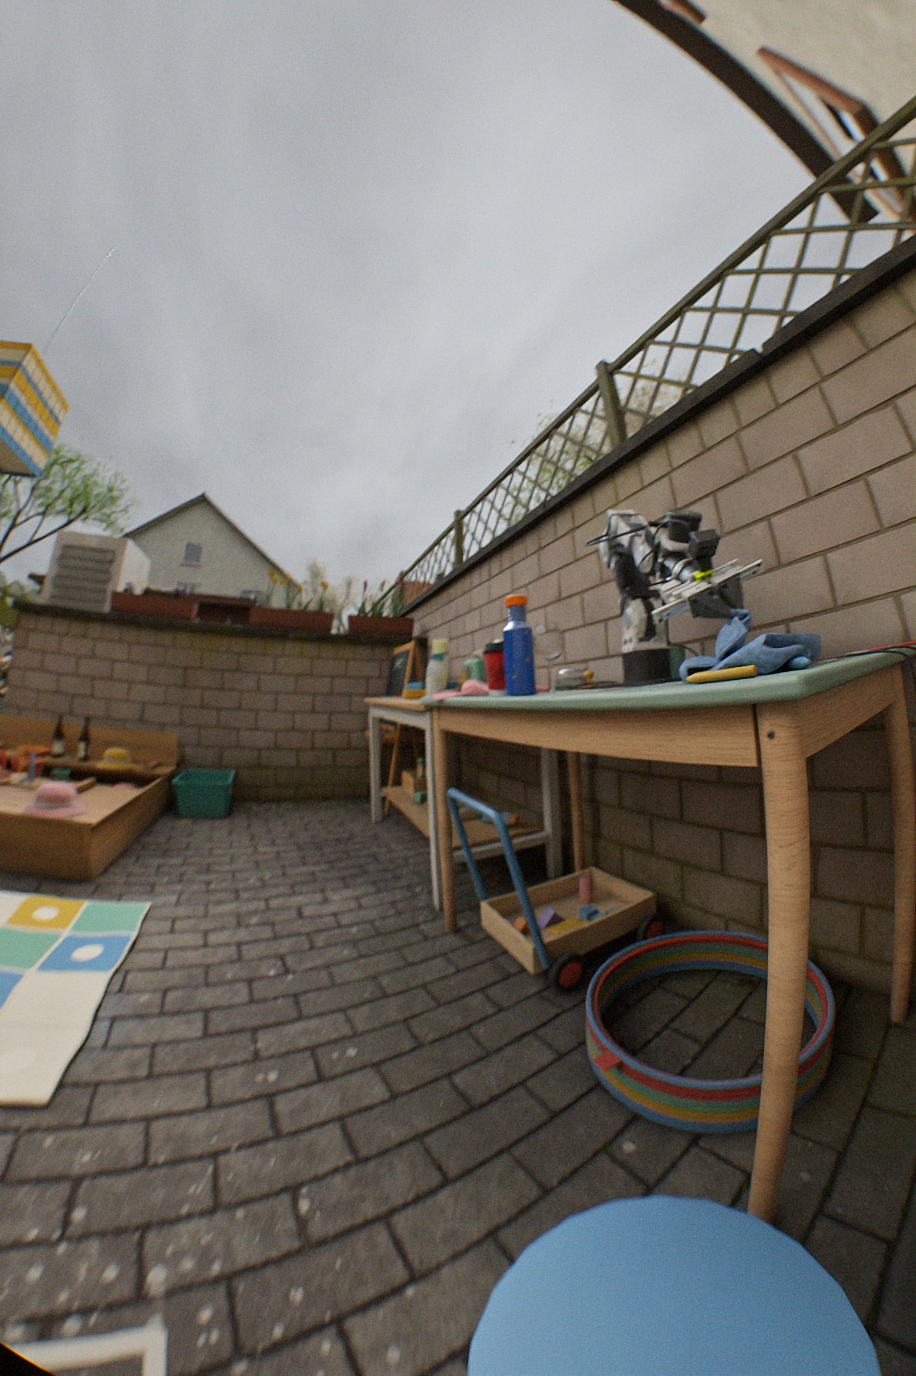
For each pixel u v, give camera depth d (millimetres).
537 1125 330
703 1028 488
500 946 869
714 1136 264
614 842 1173
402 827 1920
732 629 531
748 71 2731
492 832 1343
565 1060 464
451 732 2356
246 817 1832
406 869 1390
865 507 686
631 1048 473
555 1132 315
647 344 1468
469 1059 475
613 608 1354
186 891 954
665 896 952
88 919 637
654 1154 257
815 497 791
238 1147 230
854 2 593
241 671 2399
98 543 2290
